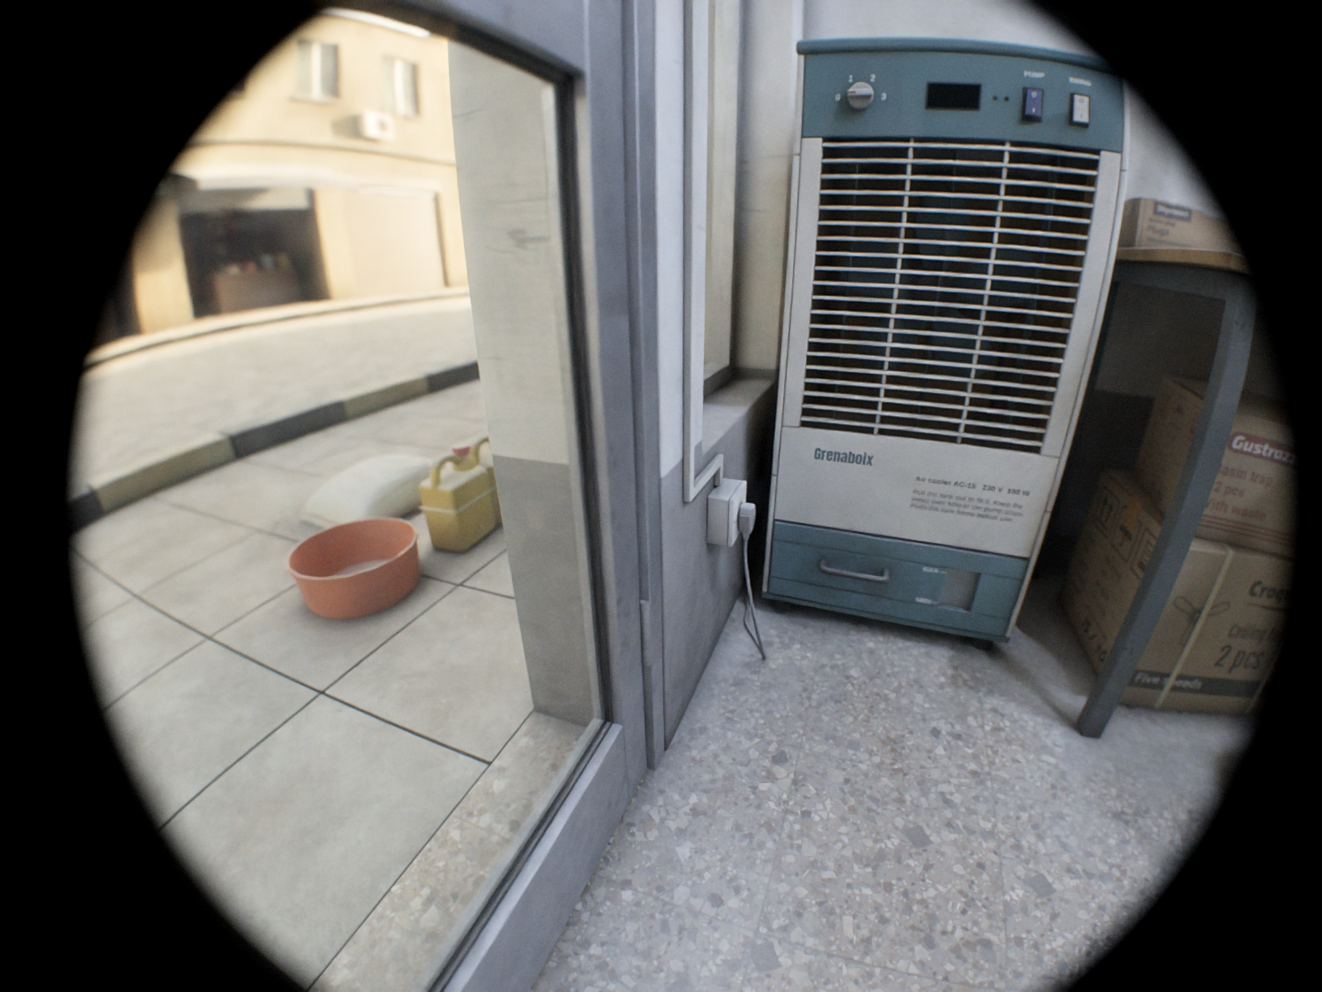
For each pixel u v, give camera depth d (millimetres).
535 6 313
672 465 665
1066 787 751
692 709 924
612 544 568
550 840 536
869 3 983
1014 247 752
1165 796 707
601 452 524
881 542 1013
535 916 514
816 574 1089
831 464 989
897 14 976
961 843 684
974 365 841
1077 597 1106
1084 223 711
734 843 700
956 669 1007
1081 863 635
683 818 735
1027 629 1112
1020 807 727
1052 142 675
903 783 780
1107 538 1008
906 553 1005
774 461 1025
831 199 1025
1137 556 887
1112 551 982
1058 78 633
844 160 784
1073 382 796
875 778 791
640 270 507
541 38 328
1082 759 795
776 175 1088
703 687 972
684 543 763
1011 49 637
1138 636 742
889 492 973
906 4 960
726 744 856
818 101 759
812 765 816
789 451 1007
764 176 1097
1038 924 568
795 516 1057
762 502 1354
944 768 801
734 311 1227
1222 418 593
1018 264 760
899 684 975
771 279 1180
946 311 933
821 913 610
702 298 680
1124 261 886
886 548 1015
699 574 868
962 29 946
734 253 1158
